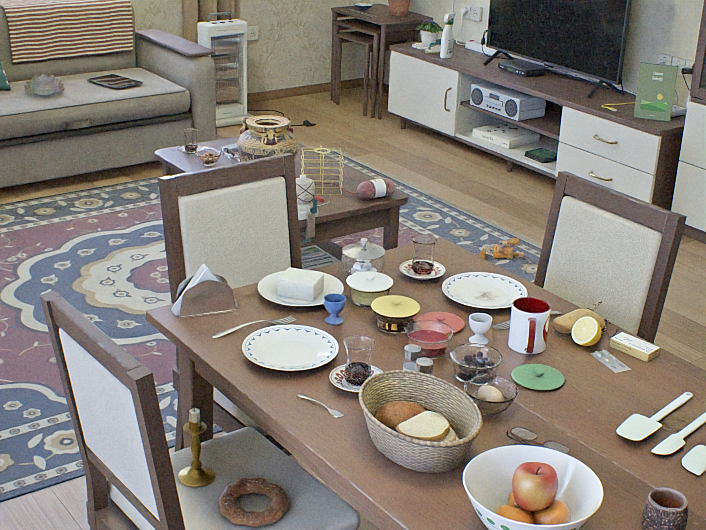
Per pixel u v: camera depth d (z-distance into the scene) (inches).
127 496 81.84
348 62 287.75
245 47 251.22
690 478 74.09
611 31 207.74
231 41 250.15
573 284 111.44
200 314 94.43
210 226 109.35
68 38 224.68
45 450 127.07
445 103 236.41
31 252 180.89
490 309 97.81
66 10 222.39
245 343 88.45
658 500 69.28
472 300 98.97
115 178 217.09
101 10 226.81
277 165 113.32
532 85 219.27
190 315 94.13
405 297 94.89
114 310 162.03
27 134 201.79
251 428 98.64
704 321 166.22
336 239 191.15
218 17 259.19
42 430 131.00
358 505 76.40
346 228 157.99
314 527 85.52
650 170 195.97
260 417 81.17
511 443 77.45
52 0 224.42
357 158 234.73
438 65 237.98
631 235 105.11
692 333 162.25
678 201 197.14
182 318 93.86
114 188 211.35
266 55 271.92
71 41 225.26
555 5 218.05
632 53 218.20
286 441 83.23
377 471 73.63
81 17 224.75
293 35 274.59
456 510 69.88
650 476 74.17
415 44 251.29
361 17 259.91
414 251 109.68
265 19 268.10
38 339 152.64
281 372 85.76
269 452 95.01
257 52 270.06
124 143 214.87
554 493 66.29
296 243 116.79
